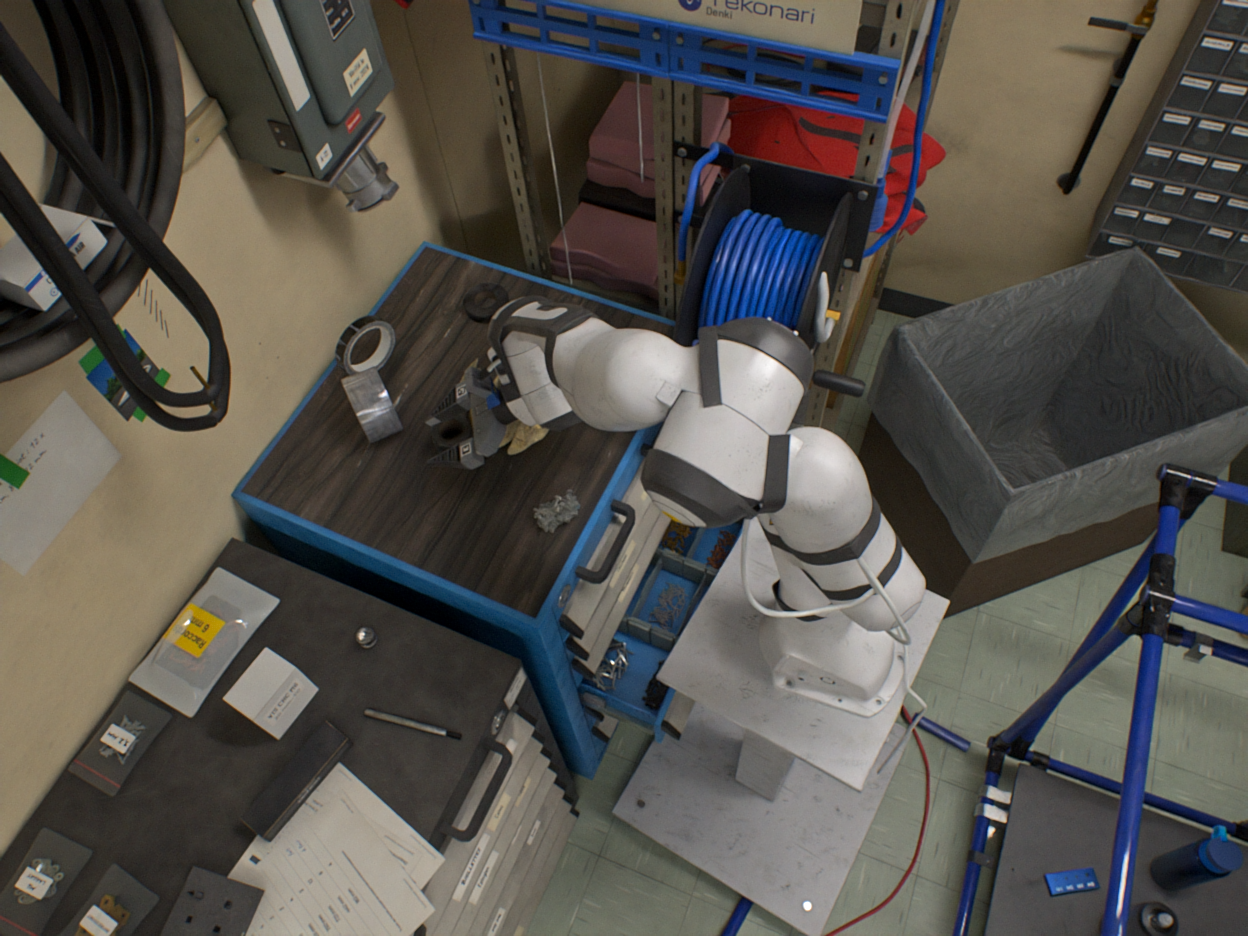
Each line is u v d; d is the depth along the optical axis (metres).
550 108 2.280
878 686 1.384
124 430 1.302
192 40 1.182
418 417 1.615
